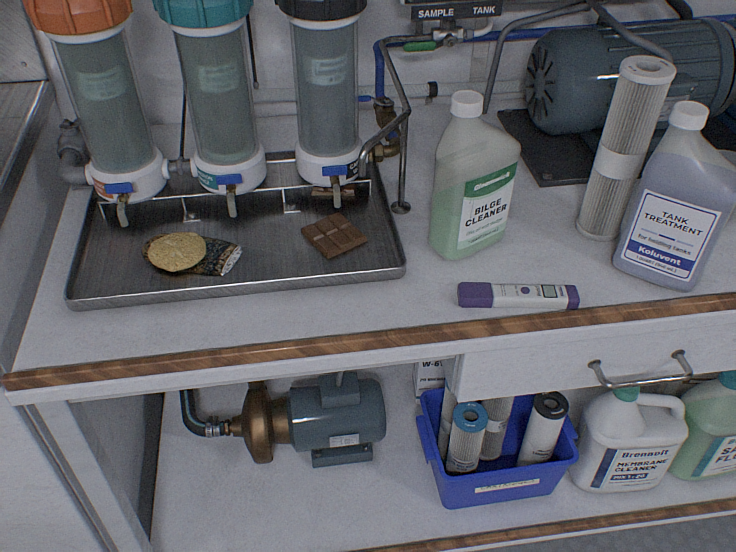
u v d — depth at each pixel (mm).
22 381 739
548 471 1251
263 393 1319
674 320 834
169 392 1536
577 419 1478
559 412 1186
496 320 799
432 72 1202
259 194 1023
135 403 1445
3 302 849
